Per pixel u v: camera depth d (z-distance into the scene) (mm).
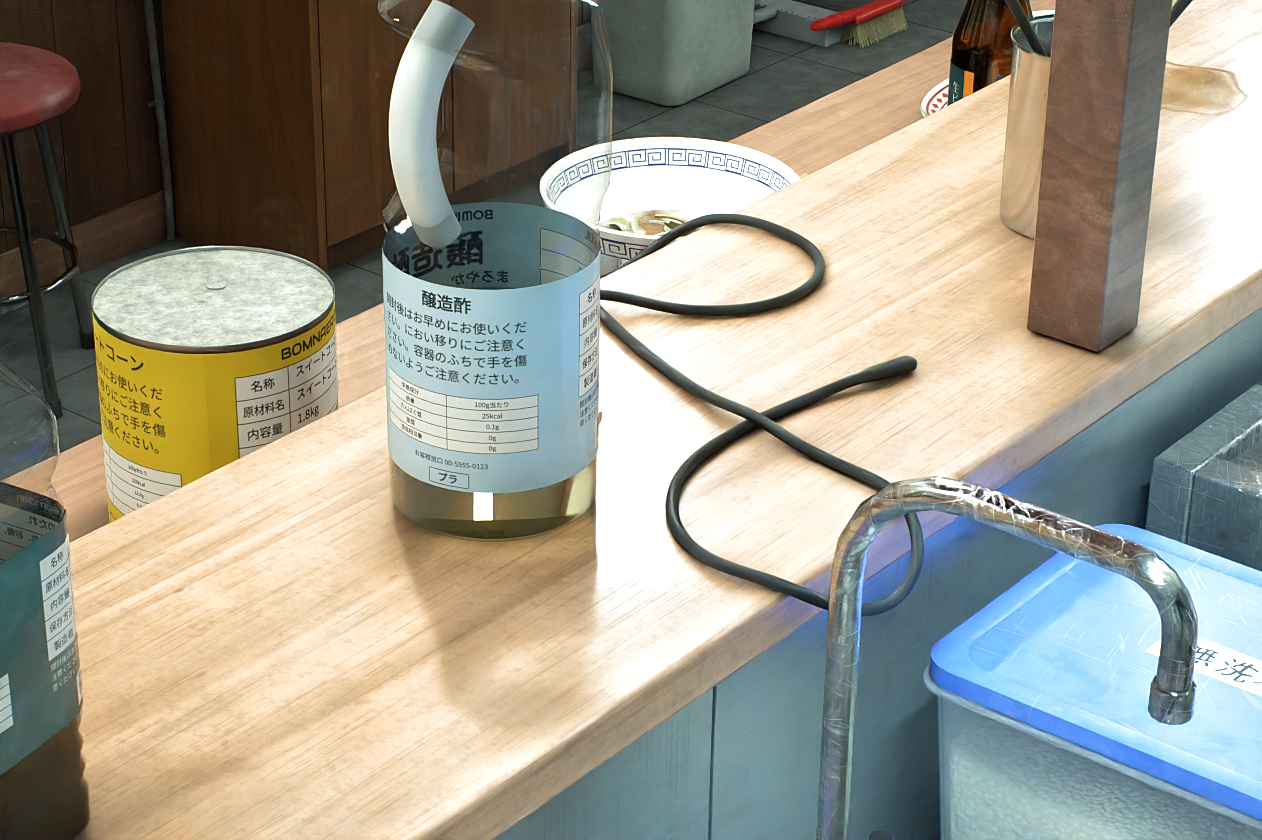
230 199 4190
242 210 4181
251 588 1323
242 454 1730
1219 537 1627
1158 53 1508
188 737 1210
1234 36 2050
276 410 1728
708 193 2231
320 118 4021
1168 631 1142
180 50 4141
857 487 1422
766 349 1565
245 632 1288
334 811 1162
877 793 1515
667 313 1605
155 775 1184
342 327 2117
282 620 1298
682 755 1336
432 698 1240
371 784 1180
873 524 1225
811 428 1479
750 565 1349
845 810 1307
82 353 3935
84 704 1232
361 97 4078
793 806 1442
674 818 1348
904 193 1771
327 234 4110
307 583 1328
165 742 1206
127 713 1226
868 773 1499
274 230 4151
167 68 4175
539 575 1338
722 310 1598
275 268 1802
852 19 5094
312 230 4097
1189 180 1798
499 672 1260
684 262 1670
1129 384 1568
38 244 4087
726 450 1456
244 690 1244
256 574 1335
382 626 1294
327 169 4066
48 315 4045
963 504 1187
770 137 2482
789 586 1324
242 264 1807
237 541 1363
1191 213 1749
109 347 1723
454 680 1254
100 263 4199
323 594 1319
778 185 2189
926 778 1558
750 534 1377
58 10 3988
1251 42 2038
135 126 4177
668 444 1461
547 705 1237
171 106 4200
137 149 4194
